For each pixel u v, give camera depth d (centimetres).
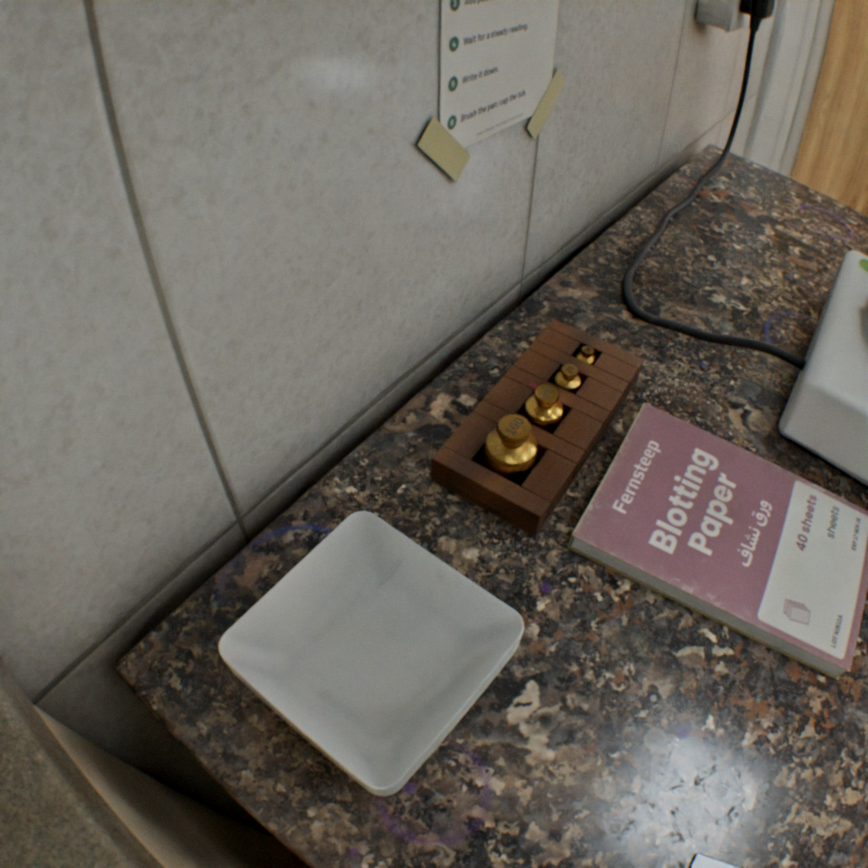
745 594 26.4
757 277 44.9
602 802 21.6
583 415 32.7
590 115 39.2
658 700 24.4
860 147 144.8
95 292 18.1
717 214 51.3
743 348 39.2
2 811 12.2
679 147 58.9
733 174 57.5
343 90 22.0
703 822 20.6
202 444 25.9
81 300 17.8
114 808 18.6
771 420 34.9
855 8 118.0
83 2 12.5
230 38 16.9
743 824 20.3
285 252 24.3
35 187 14.6
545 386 32.1
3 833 11.8
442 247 33.2
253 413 27.6
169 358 22.1
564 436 31.7
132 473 23.2
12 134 13.2
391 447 33.6
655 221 49.7
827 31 131.8
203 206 19.9
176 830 24.0
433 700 23.0
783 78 151.8
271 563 29.0
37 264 15.9
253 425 28.0
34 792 12.8
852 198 156.6
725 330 40.4
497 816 21.5
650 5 38.0
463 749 23.4
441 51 24.7
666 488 30.4
